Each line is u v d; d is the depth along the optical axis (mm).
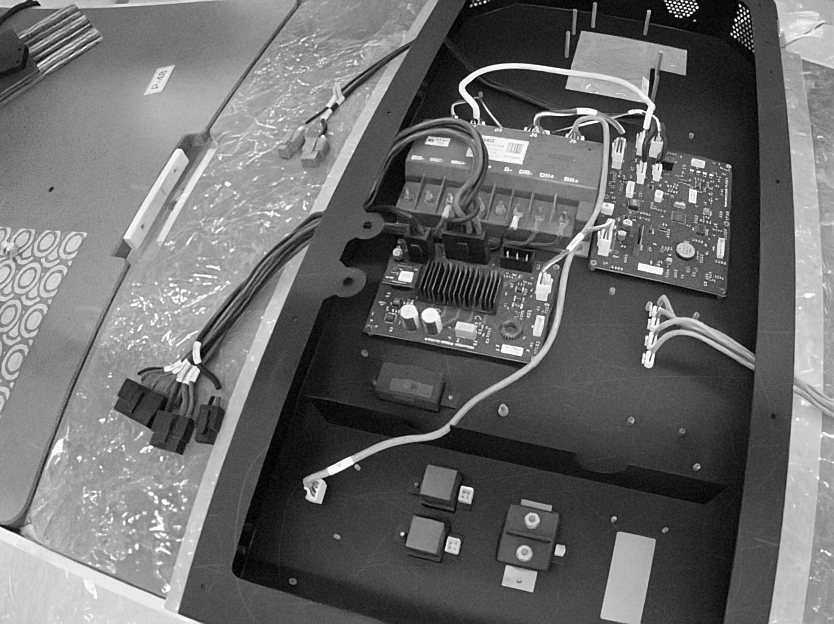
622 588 533
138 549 562
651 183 661
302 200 691
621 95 730
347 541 555
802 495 556
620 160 654
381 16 816
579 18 789
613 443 576
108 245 691
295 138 703
